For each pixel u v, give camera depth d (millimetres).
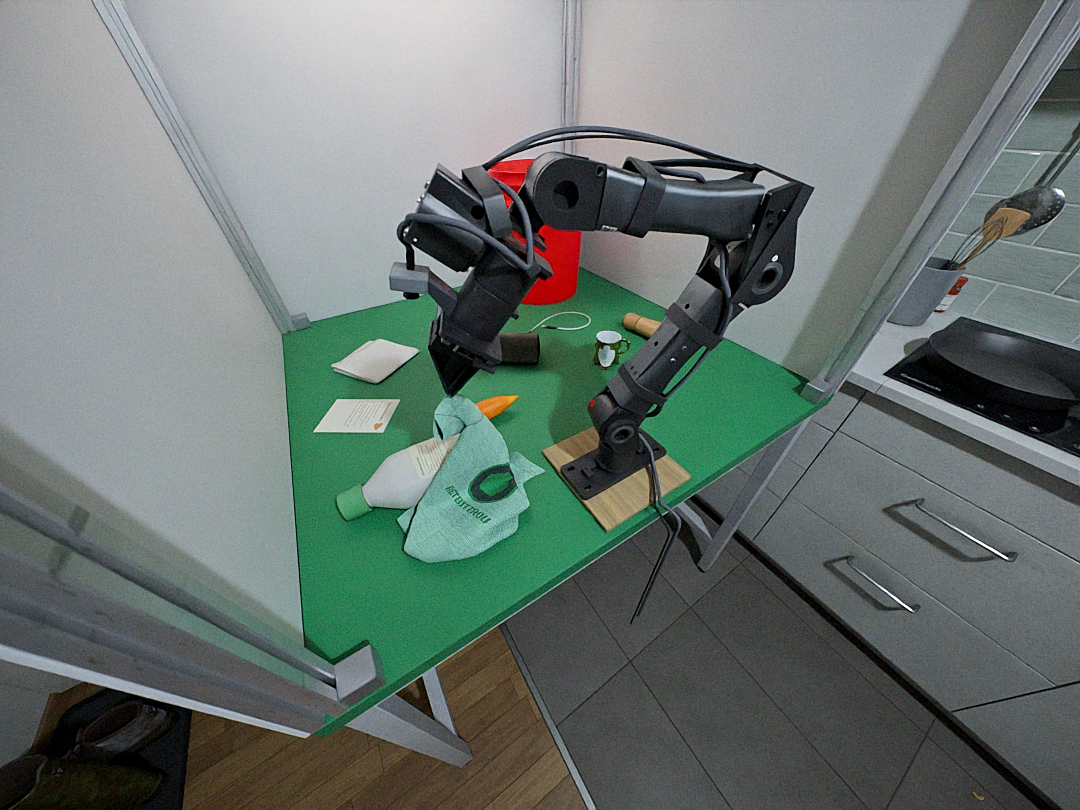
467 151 1058
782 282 398
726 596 1293
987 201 950
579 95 1093
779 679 1103
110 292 339
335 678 375
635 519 549
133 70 659
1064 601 696
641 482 589
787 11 620
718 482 1383
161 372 369
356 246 1043
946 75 501
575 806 913
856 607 1081
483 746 1003
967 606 837
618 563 1396
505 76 1004
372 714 445
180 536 300
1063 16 399
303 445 688
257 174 851
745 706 1056
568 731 1024
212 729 1043
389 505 546
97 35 564
